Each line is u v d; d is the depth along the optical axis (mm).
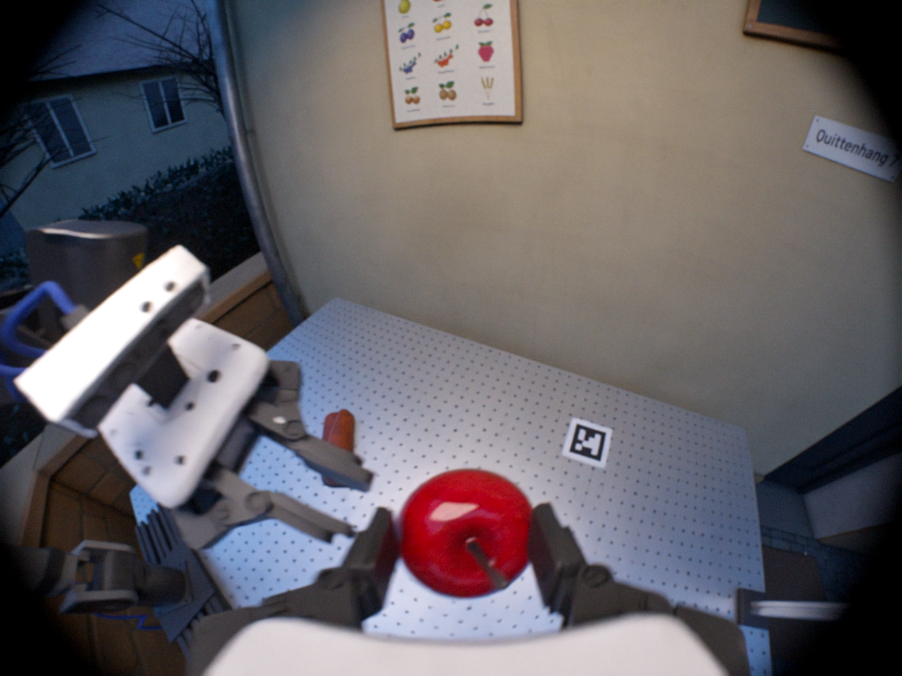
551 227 563
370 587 64
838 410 257
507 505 107
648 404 506
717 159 273
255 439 134
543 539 78
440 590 88
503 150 506
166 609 163
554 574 61
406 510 113
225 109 644
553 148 451
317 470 125
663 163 346
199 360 109
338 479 124
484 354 672
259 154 875
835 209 156
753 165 231
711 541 244
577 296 629
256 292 1262
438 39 372
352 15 380
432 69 429
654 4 165
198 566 240
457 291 821
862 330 178
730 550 217
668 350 557
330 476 125
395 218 768
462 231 689
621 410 508
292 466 460
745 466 319
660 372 602
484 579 89
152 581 156
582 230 528
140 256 104
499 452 477
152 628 143
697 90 222
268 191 995
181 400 93
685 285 451
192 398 95
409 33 379
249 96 687
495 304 778
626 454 430
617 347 643
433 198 668
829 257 194
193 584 213
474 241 690
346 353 703
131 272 99
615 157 396
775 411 401
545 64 339
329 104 601
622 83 293
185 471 73
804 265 238
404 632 237
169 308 76
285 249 1195
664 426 455
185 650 132
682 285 456
